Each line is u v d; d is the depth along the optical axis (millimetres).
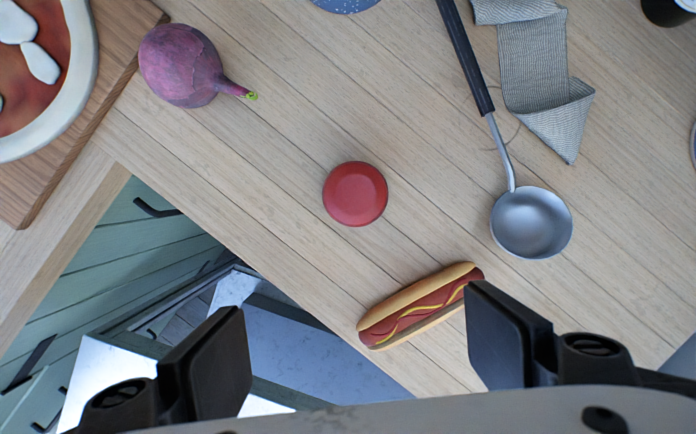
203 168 343
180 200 347
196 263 974
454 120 330
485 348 95
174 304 790
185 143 340
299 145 337
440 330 354
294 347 1044
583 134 327
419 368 360
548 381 67
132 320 639
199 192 346
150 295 815
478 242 342
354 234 345
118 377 563
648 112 323
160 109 337
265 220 347
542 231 326
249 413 563
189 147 341
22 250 359
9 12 307
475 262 345
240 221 348
